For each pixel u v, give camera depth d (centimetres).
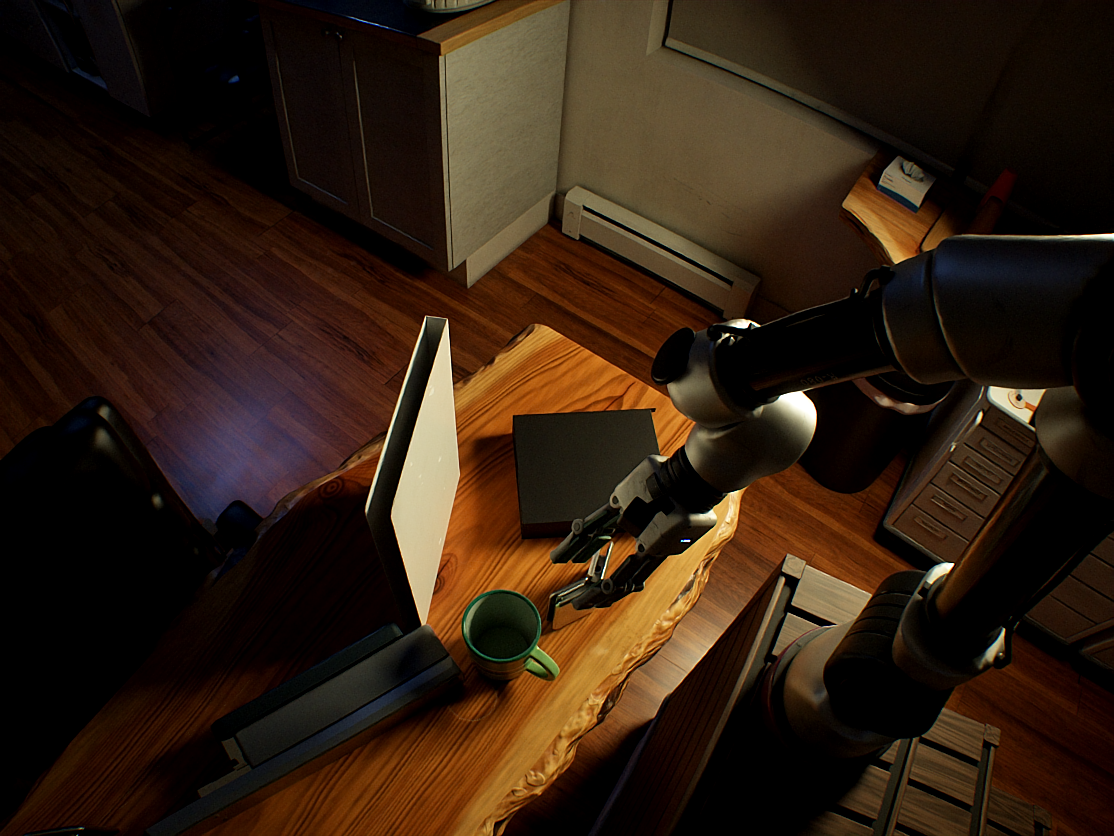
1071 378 30.2
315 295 229.6
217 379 207.7
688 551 97.5
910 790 87.9
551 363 116.3
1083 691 155.4
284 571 93.0
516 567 95.3
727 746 73.3
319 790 75.6
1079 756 145.8
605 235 237.3
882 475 196.5
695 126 195.5
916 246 143.8
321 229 249.6
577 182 239.9
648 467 67.3
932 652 50.0
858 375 45.0
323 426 199.3
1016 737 148.4
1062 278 29.5
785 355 48.6
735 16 170.8
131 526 91.6
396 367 212.9
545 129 218.5
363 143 202.2
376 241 246.1
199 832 69.0
